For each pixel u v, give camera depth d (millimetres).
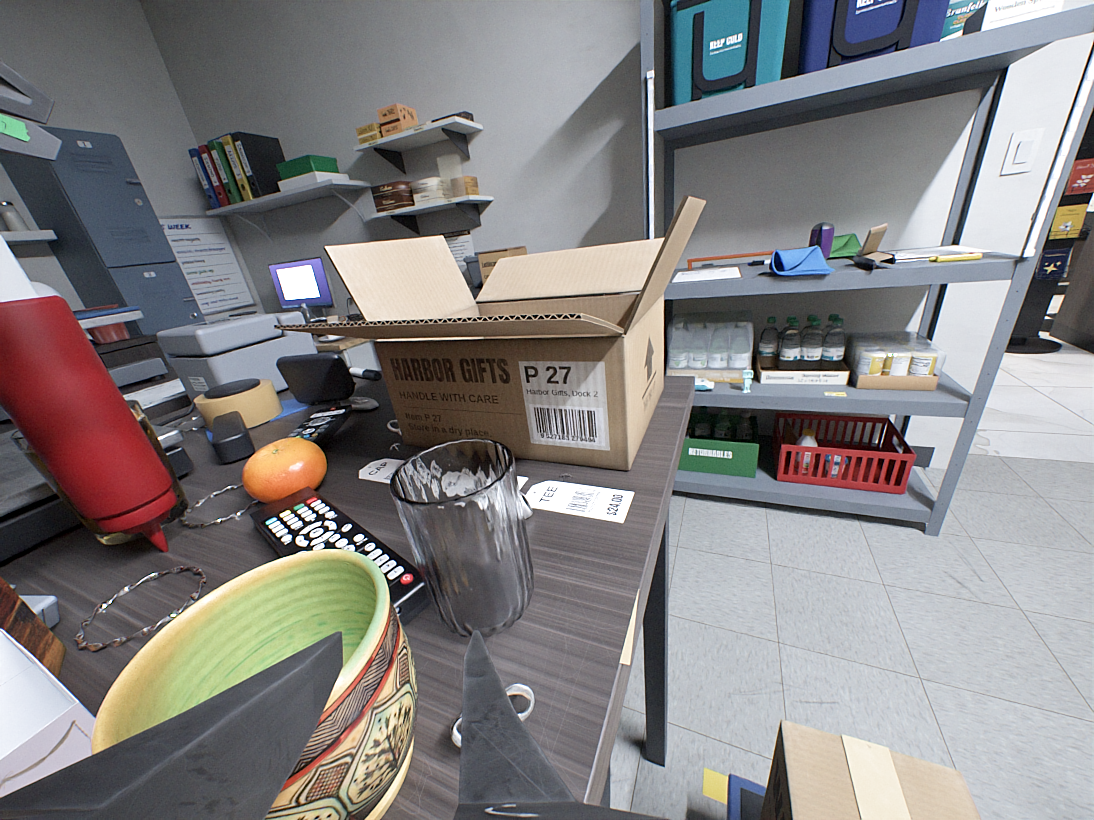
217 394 575
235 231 2780
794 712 961
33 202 1931
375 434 520
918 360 1280
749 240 1637
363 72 1965
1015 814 764
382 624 147
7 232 1806
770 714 964
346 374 600
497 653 222
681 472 1747
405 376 428
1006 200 1315
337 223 2410
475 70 1767
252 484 365
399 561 268
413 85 1898
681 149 1597
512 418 395
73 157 1806
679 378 567
